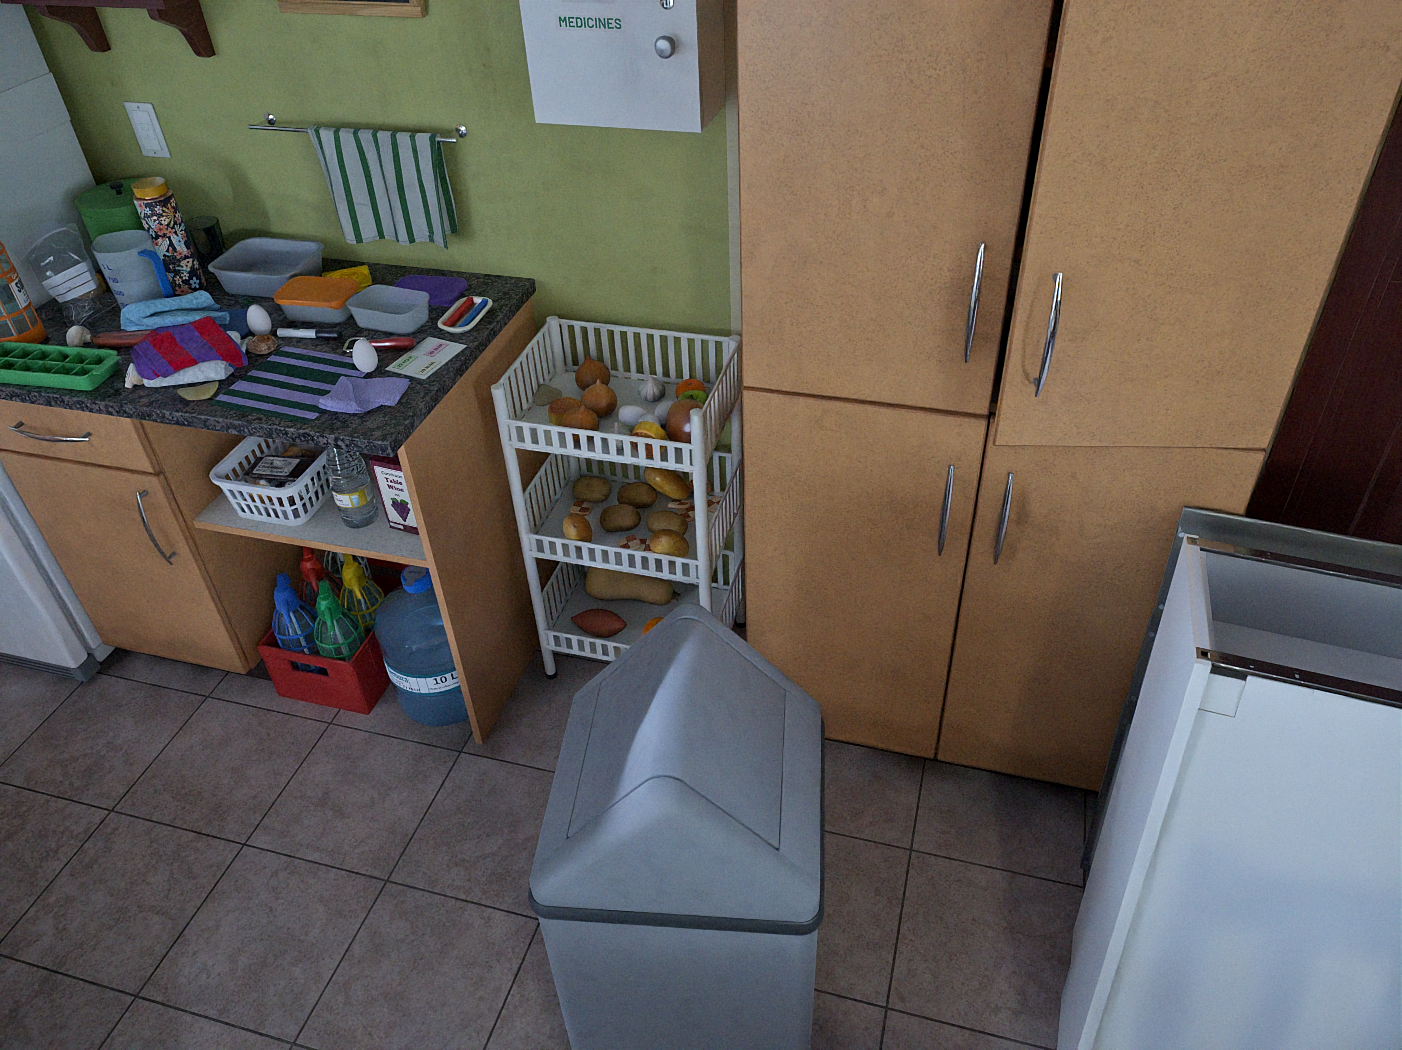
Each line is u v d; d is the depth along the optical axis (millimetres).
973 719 2066
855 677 2085
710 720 1327
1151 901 1397
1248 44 1203
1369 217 1689
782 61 1395
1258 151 1277
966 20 1303
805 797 1399
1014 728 2050
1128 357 1465
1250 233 1342
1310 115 1247
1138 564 1733
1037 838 2111
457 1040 1843
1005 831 2126
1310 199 1309
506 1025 1860
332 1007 1897
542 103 1803
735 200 1983
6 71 2087
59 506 2198
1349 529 2075
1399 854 1248
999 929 1964
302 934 2010
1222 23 1191
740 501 2343
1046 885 2030
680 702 1311
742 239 1569
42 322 2143
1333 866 1284
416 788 2264
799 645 2073
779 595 2004
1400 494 2001
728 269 2077
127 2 1911
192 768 2328
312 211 2267
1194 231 1345
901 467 1744
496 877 2089
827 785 2229
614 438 1984
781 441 1779
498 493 2233
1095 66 1229
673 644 1393
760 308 1633
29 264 2199
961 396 1631
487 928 2005
